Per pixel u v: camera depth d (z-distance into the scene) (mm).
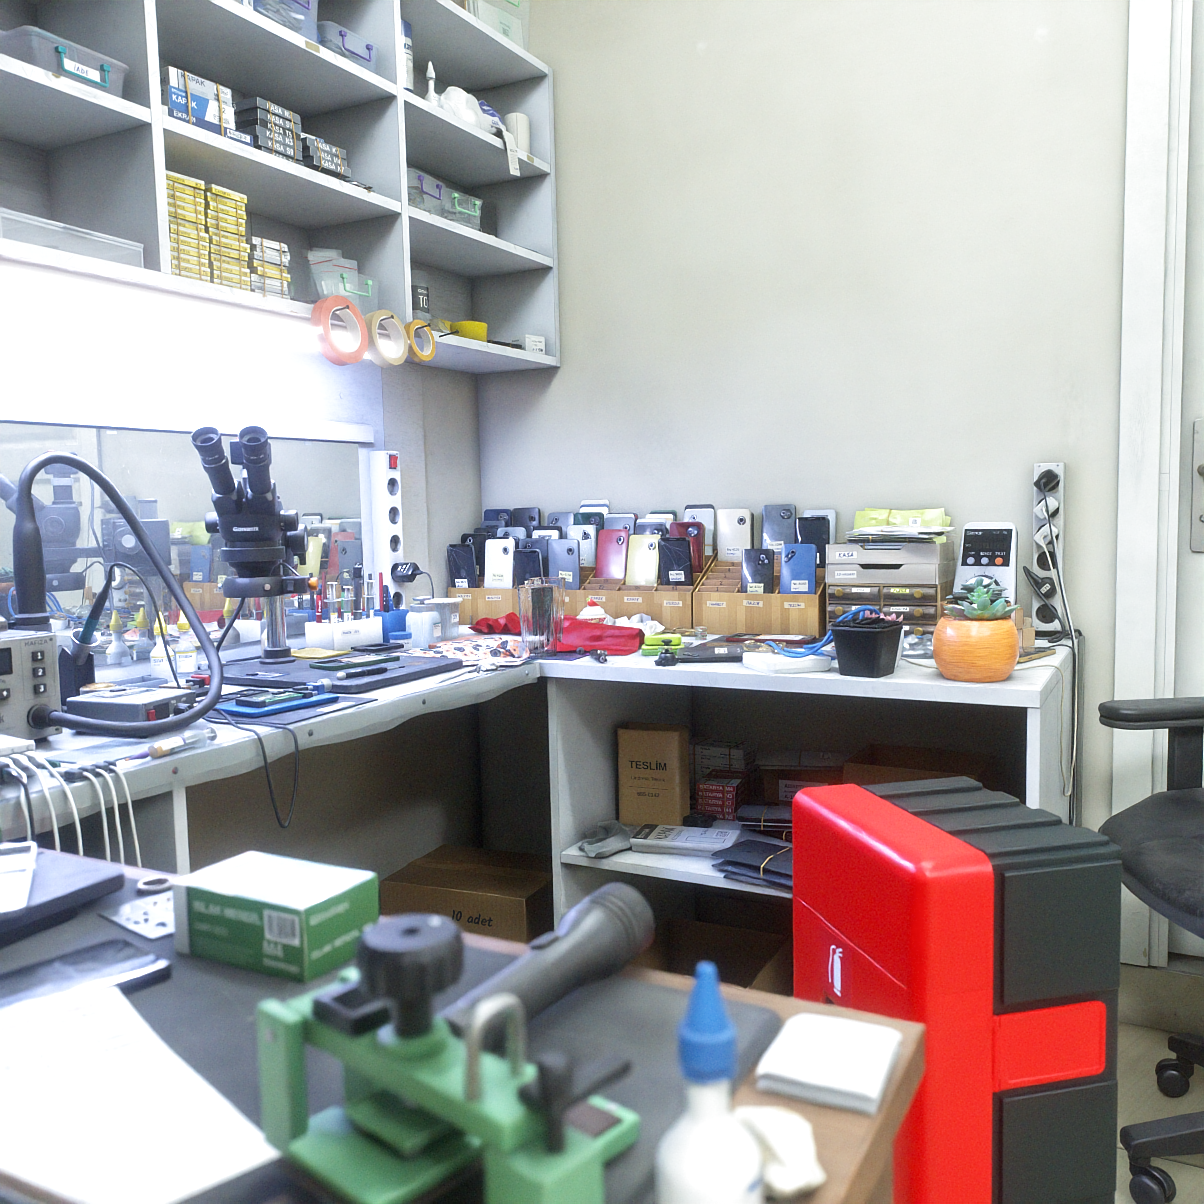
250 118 1761
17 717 1287
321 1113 492
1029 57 2041
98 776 1148
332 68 1892
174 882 672
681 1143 372
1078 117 2012
